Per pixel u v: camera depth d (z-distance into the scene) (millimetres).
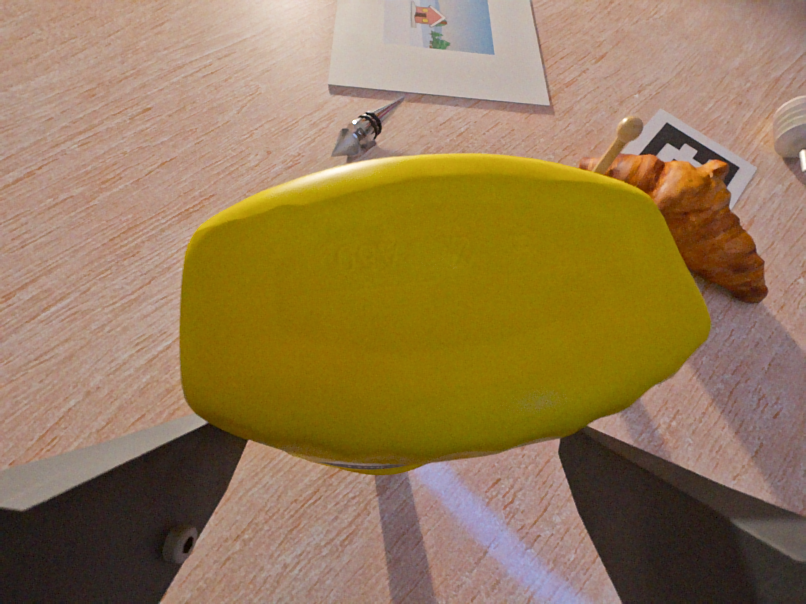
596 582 222
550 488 239
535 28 418
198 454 82
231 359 60
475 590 215
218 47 360
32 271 260
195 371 60
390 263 71
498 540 225
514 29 411
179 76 341
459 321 68
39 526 51
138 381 240
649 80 402
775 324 301
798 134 352
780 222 343
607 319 71
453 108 359
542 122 363
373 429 58
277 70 356
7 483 55
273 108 337
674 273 76
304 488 226
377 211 73
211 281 65
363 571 213
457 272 72
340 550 216
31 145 299
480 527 227
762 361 287
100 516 60
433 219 74
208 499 87
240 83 345
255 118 331
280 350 62
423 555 219
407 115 349
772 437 265
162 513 73
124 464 63
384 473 189
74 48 342
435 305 69
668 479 70
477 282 72
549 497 237
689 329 70
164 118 321
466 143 343
